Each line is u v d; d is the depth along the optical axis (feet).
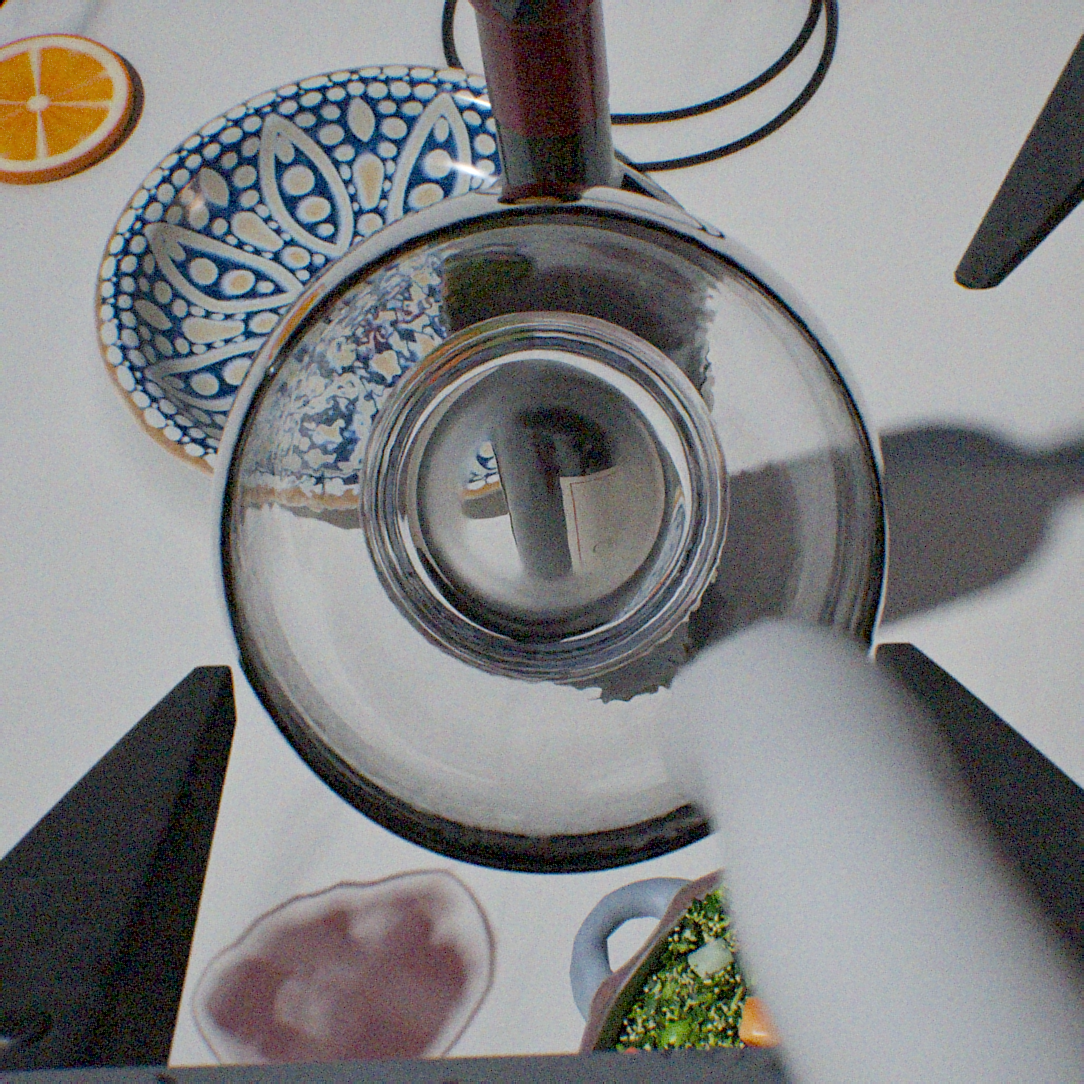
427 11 2.895
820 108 2.740
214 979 2.199
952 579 2.364
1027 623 2.327
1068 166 0.821
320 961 2.197
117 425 2.580
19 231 2.756
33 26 2.950
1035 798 0.657
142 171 2.791
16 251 2.739
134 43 2.914
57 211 2.768
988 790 0.664
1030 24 2.781
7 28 2.952
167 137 2.818
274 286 2.645
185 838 0.679
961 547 2.384
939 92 2.735
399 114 2.708
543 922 2.198
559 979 2.165
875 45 2.787
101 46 2.888
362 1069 0.493
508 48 1.601
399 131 2.717
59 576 2.474
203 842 0.713
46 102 2.844
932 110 2.720
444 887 2.229
